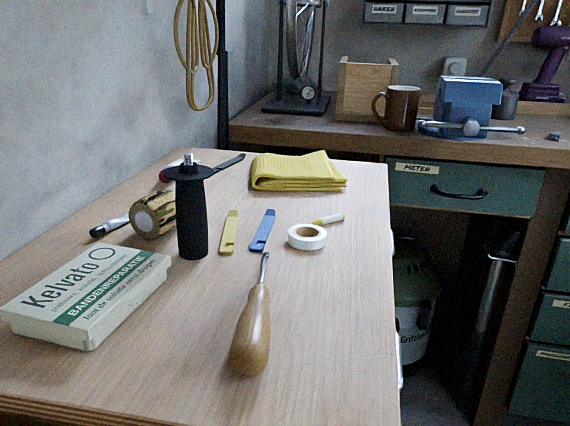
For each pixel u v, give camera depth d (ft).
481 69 4.969
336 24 5.053
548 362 4.029
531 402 4.230
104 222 1.805
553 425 4.694
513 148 3.295
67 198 1.934
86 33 1.947
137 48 2.372
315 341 1.254
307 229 1.828
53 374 1.114
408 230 5.872
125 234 1.806
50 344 1.211
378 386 1.110
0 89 1.531
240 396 1.067
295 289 1.486
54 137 1.815
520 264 3.793
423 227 5.818
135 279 1.354
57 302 1.238
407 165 3.556
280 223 1.947
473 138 3.373
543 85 4.522
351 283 1.530
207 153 2.859
